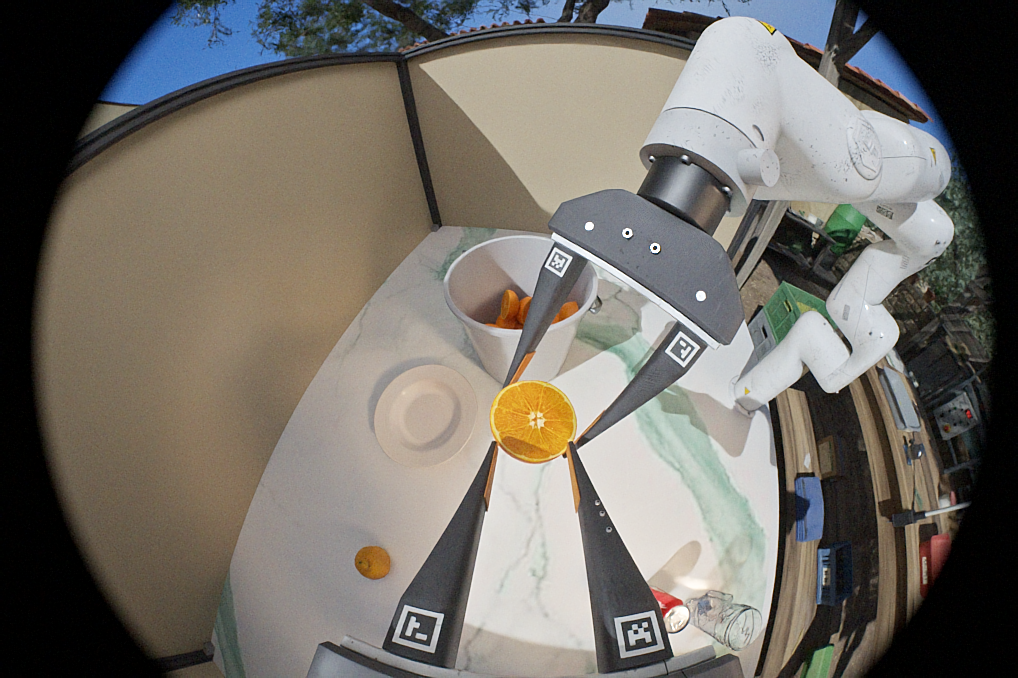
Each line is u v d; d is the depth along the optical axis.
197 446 0.249
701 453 0.437
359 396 0.569
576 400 0.543
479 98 0.580
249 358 0.394
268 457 0.447
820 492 0.549
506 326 0.605
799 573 0.394
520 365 0.201
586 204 0.137
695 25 0.823
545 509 0.411
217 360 0.310
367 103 0.469
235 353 0.356
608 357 0.605
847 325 0.192
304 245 0.489
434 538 0.380
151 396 0.156
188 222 0.187
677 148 0.086
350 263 0.666
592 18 0.878
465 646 0.244
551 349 0.427
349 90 0.391
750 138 0.064
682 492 0.396
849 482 0.648
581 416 0.520
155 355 0.167
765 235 0.995
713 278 0.104
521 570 0.342
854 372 0.182
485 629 0.269
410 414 0.526
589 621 0.268
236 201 0.273
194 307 0.244
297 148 0.356
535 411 0.197
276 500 0.387
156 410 0.164
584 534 0.095
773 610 0.418
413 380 0.551
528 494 0.431
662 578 0.297
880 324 0.130
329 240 0.563
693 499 0.382
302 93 0.282
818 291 1.881
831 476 0.553
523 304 0.585
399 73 0.495
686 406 0.508
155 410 0.162
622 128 0.555
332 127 0.414
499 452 0.484
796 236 1.882
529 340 0.189
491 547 0.371
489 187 0.863
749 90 0.050
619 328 0.658
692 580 0.279
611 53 0.373
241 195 0.278
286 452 0.467
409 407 0.537
